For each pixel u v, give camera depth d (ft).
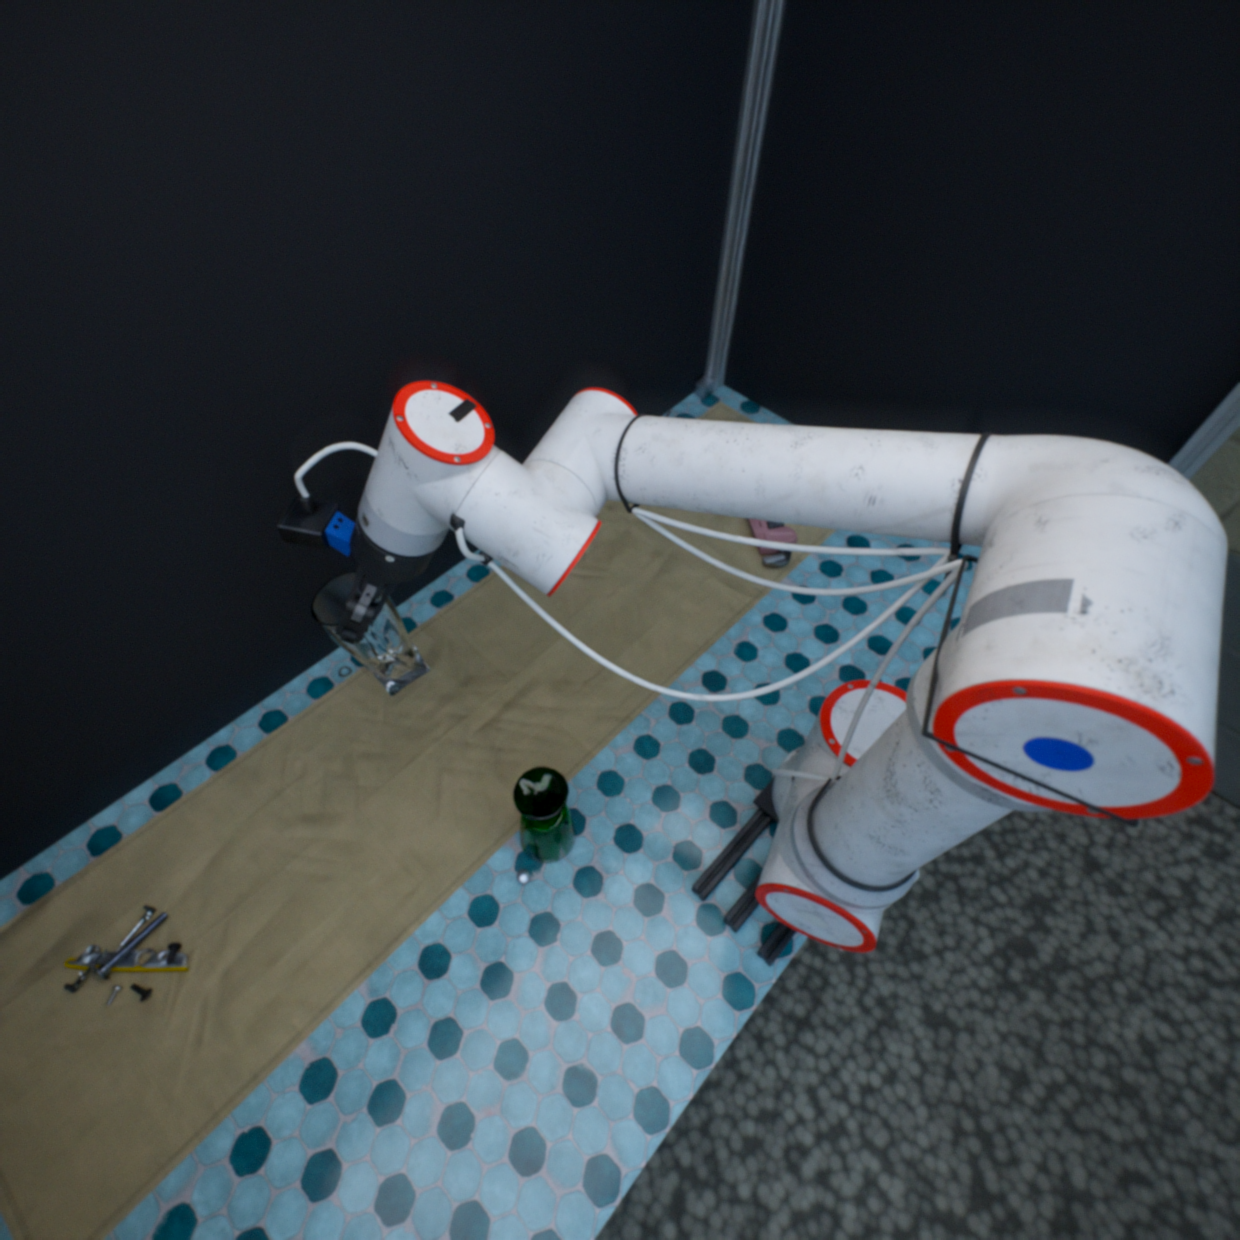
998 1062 5.178
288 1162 2.706
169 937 3.100
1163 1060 5.215
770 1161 4.877
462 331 3.248
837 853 2.244
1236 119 2.736
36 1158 2.740
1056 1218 4.774
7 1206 2.676
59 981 3.029
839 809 2.161
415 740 3.554
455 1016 2.923
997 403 3.811
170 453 2.652
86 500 2.554
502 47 2.711
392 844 3.281
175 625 3.074
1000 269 3.456
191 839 3.313
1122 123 2.925
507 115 2.859
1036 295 3.421
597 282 3.692
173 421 2.597
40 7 1.886
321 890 3.182
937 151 3.367
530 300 3.434
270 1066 2.852
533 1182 2.661
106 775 3.290
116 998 2.990
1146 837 6.007
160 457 2.637
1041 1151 4.938
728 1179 4.829
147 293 2.336
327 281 2.698
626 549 4.214
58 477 2.457
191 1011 2.956
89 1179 2.703
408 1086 2.809
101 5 1.952
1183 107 2.801
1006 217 3.329
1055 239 3.258
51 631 2.739
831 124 3.604
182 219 2.295
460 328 3.231
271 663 3.575
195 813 3.376
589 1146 2.710
